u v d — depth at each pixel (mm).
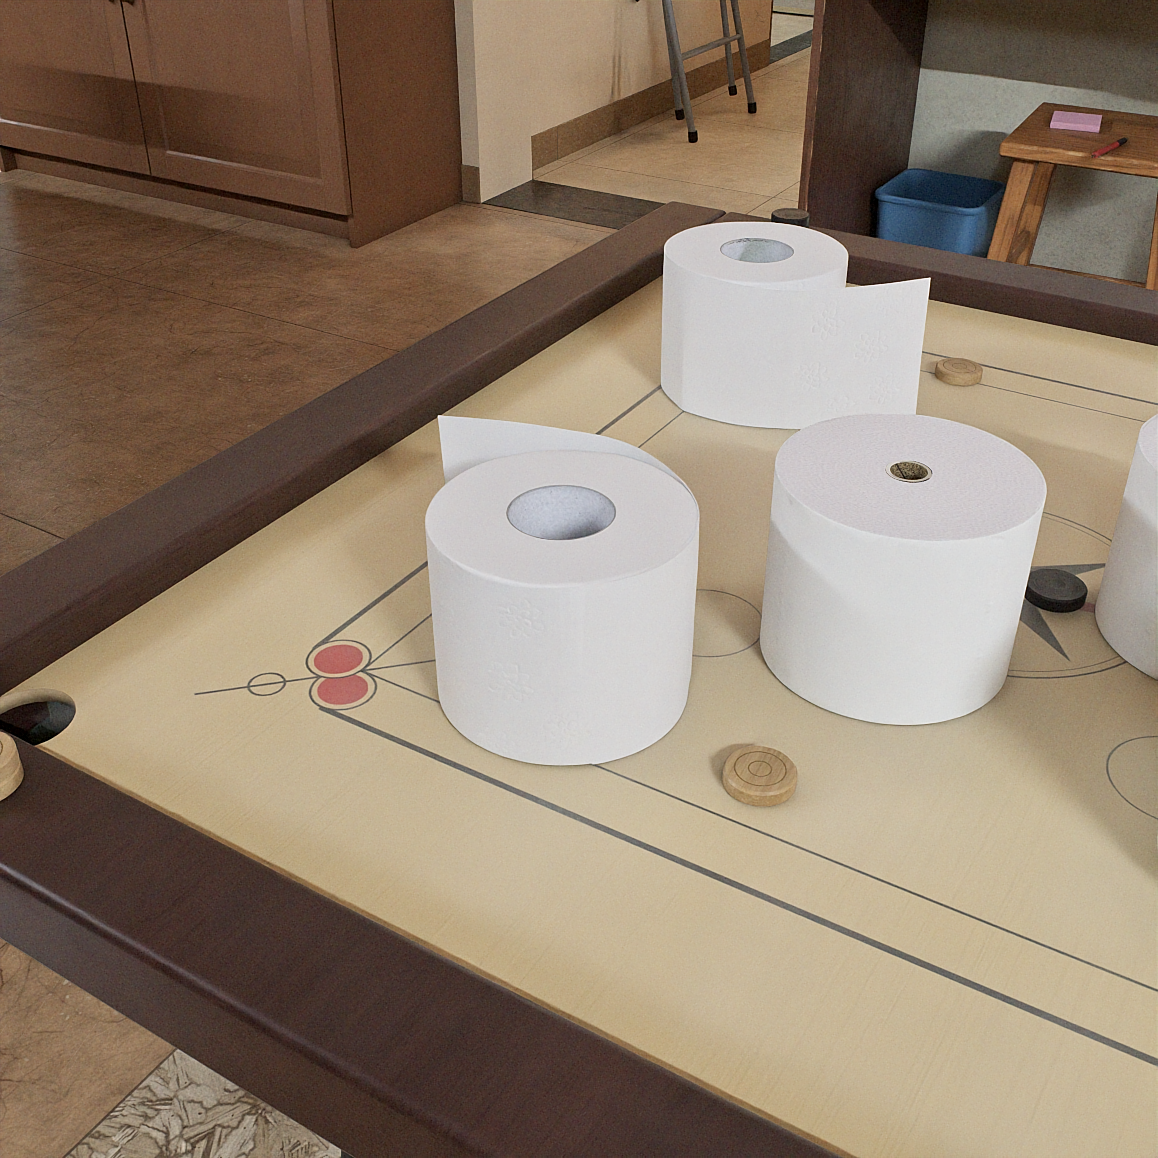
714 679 628
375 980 452
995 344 959
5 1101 1153
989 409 870
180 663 640
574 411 869
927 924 500
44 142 3365
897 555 550
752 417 843
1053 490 779
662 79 3967
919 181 2621
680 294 832
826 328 806
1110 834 540
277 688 624
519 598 529
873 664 582
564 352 949
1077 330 981
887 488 580
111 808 523
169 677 631
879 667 582
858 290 796
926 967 483
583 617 532
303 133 2894
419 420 846
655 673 566
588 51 3577
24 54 3249
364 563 715
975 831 542
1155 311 955
